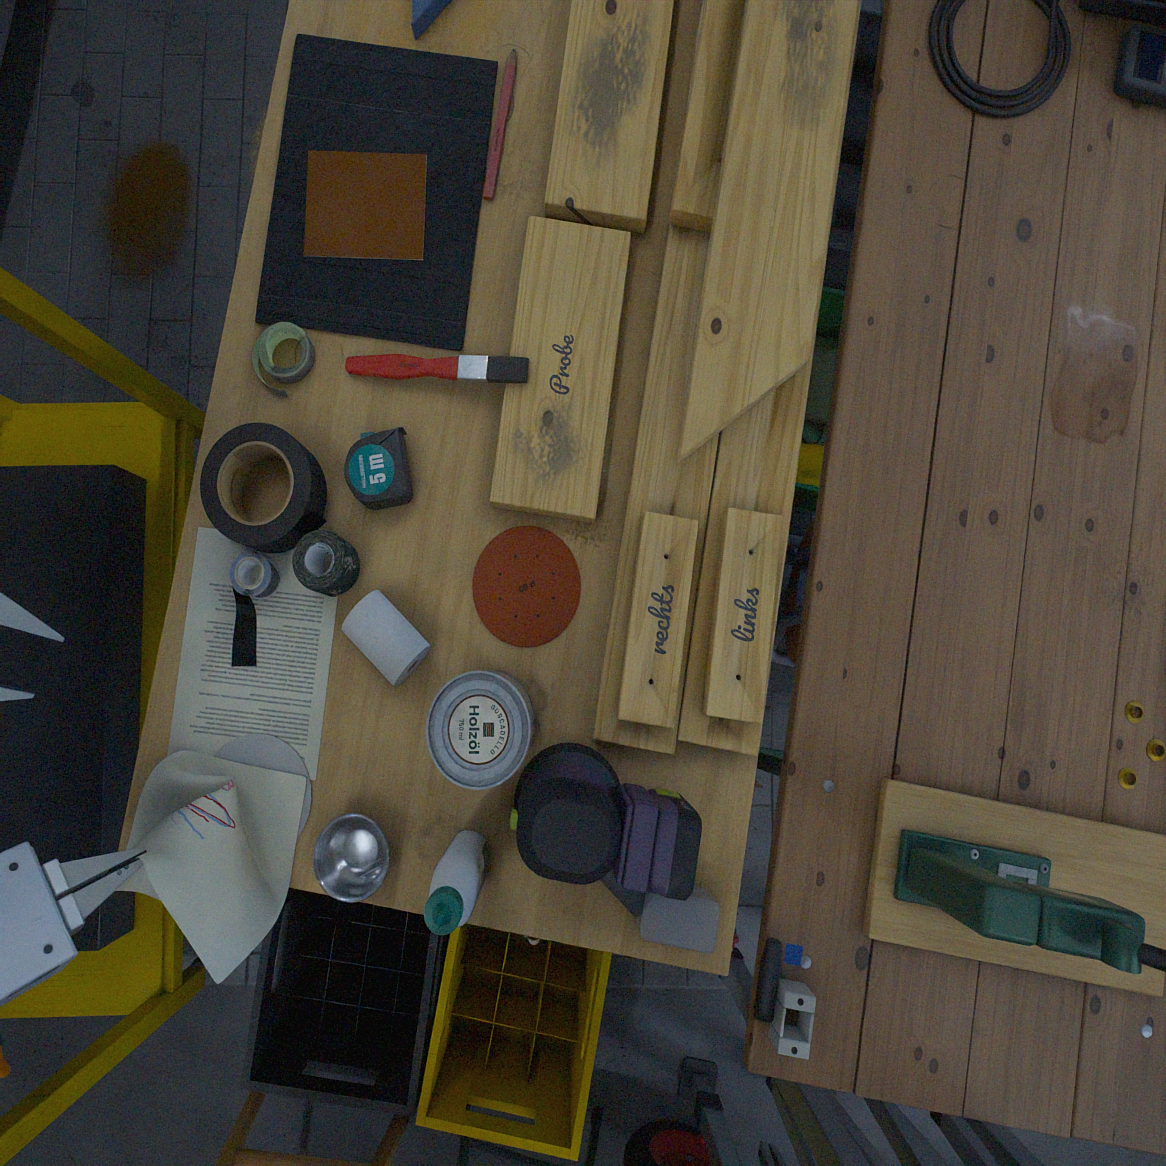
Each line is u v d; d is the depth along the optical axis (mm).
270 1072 1237
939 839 751
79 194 1619
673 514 745
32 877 566
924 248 830
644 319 788
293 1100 1481
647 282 791
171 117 1635
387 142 794
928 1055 763
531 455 747
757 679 707
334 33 807
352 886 725
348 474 729
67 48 1644
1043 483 811
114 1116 1474
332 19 809
